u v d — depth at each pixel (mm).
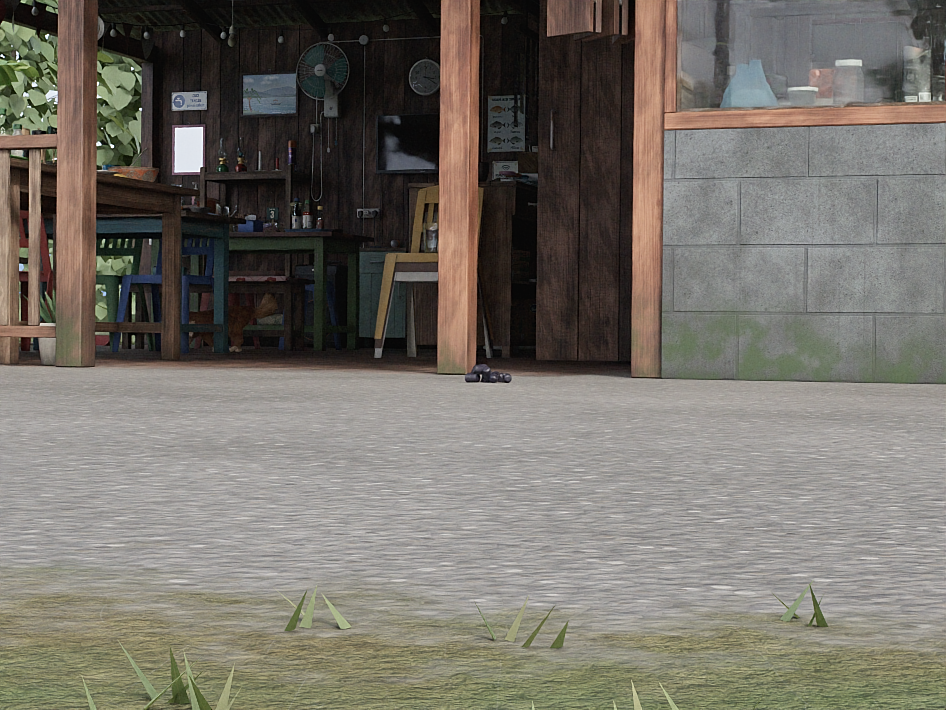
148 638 801
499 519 1321
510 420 2771
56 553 1097
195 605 898
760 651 785
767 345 5209
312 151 13017
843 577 1026
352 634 818
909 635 831
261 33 13138
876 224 5105
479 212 8935
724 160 5244
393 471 1755
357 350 11473
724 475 1749
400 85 12788
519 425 2628
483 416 2890
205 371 5617
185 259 13359
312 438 2266
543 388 4318
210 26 13047
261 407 3129
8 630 818
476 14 5574
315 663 746
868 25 8067
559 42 7493
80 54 5961
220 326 9582
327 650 776
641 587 978
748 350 5227
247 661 749
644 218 5344
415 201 9330
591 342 7461
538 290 7534
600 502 1460
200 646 783
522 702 672
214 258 9611
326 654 767
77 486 1555
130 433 2331
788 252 5187
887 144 5093
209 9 13068
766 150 5204
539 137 7525
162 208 7440
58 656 756
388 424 2617
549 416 2913
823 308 5156
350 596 933
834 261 5144
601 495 1522
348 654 767
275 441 2198
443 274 5553
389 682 707
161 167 13417
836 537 1227
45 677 710
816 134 5157
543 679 717
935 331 5055
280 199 13103
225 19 13193
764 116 5200
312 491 1531
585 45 7456
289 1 12664
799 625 856
